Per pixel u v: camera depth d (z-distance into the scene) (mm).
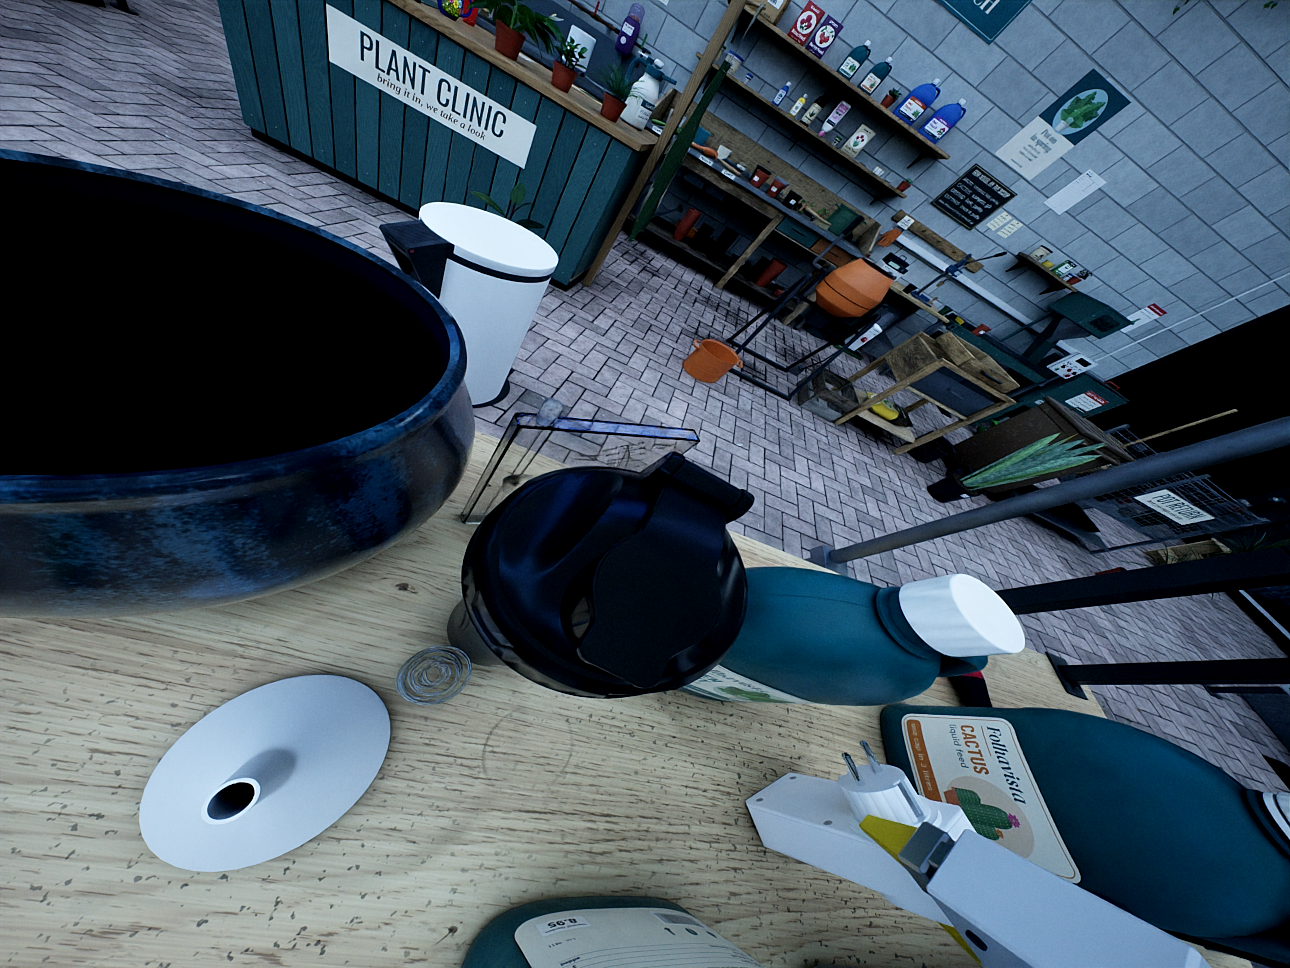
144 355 236
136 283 209
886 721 362
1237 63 2582
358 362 280
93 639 198
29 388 206
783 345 3559
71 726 179
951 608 160
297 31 1660
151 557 120
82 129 1564
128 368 235
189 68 2226
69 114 1588
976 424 4531
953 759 308
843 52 2869
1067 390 3988
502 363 1341
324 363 280
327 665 229
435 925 186
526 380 1734
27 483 89
